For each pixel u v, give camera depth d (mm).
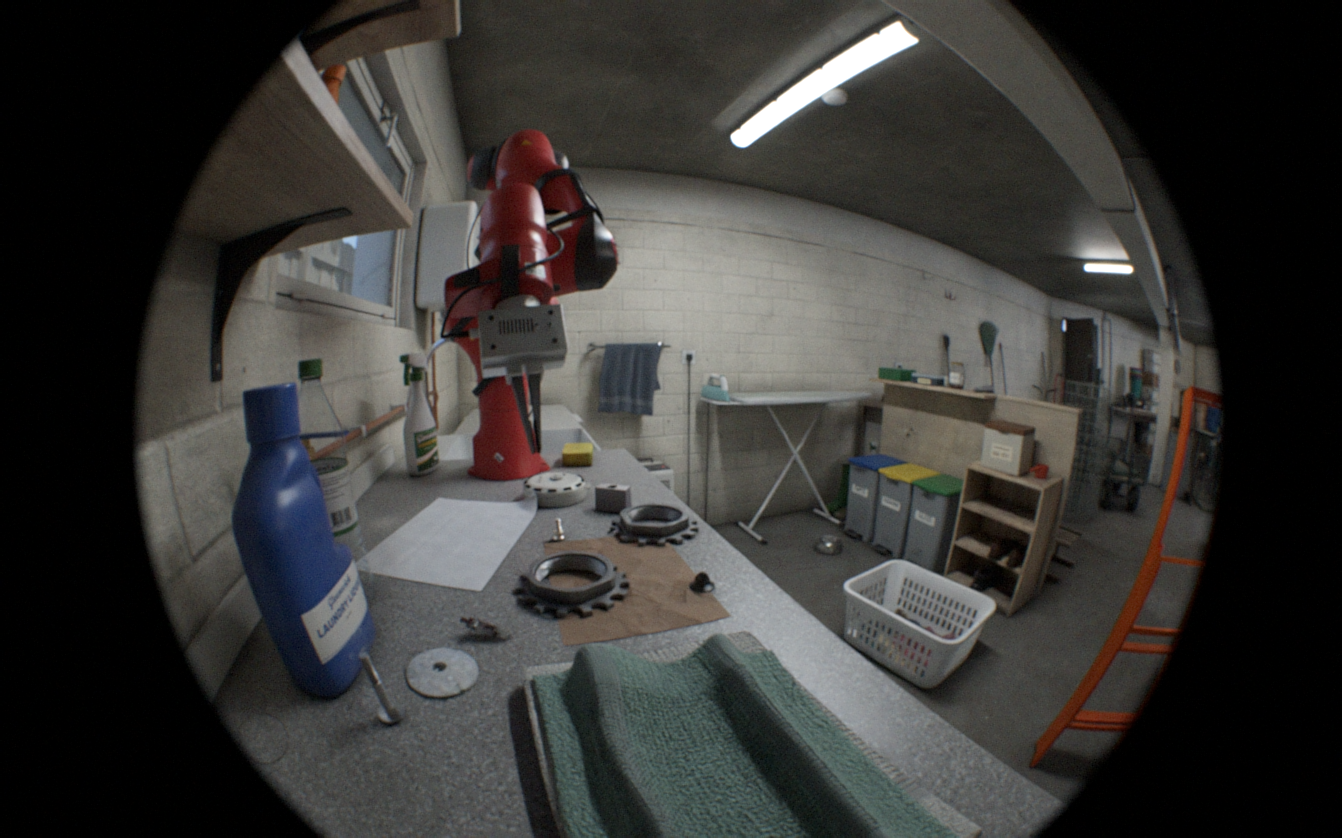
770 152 2040
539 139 642
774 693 267
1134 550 1610
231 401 284
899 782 167
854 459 2656
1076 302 4201
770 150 2012
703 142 1963
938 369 3517
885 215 2878
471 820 152
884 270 3125
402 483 802
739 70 1242
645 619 413
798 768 179
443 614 384
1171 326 1742
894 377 2535
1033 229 2240
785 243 2789
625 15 887
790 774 180
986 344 3731
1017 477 1571
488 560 516
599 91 1401
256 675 185
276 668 211
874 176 2161
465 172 1929
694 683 283
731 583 487
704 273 2636
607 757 189
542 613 413
